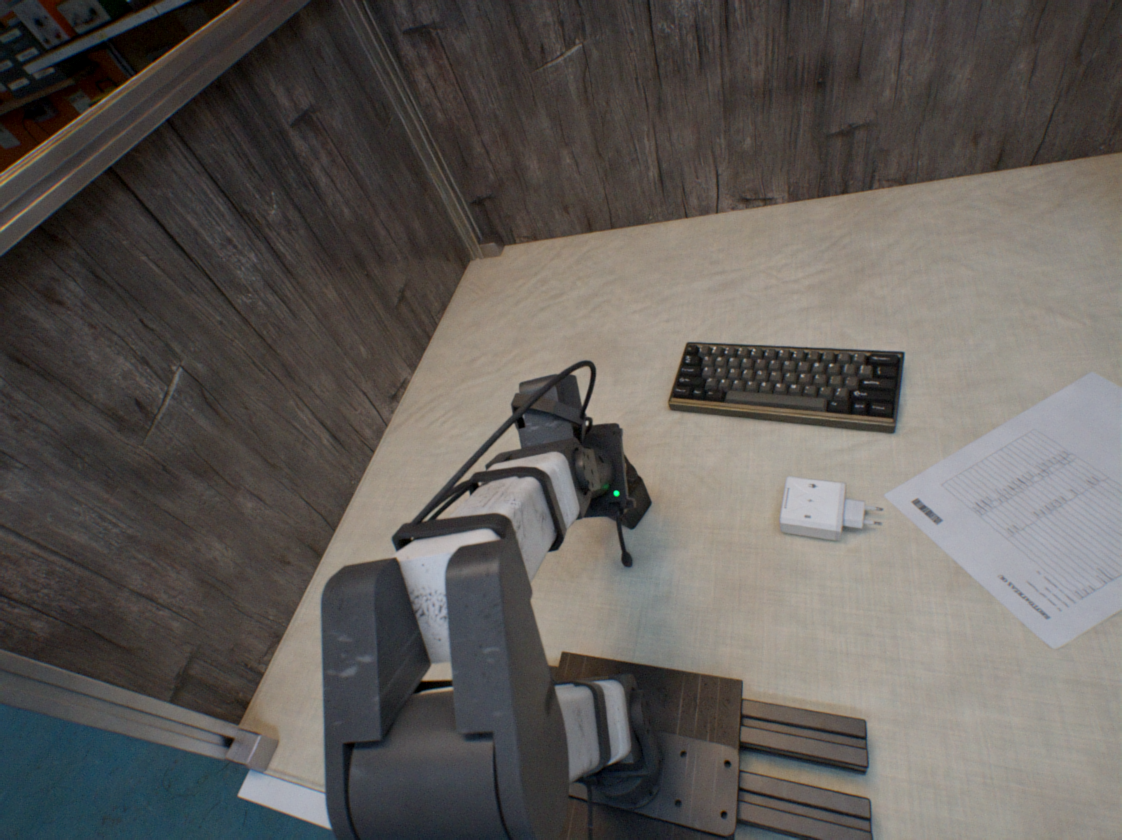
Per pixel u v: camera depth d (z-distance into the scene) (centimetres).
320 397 92.9
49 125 306.4
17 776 182.8
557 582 76.6
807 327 89.1
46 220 59.7
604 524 79.6
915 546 64.7
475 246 130.3
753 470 77.2
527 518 35.6
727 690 57.9
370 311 103.6
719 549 72.0
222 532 77.2
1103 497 61.5
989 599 59.3
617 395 93.5
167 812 158.4
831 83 91.6
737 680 58.1
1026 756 51.1
